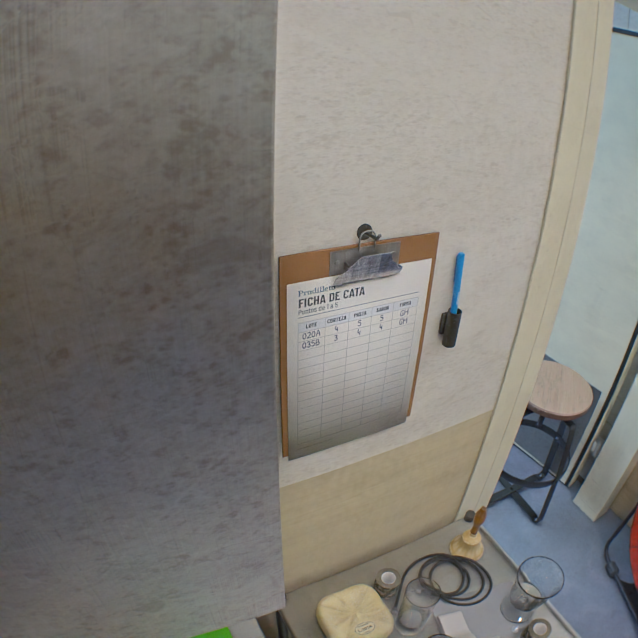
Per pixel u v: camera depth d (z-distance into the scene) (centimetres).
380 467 88.9
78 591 30.8
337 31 46.8
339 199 57.7
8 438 22.6
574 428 181.0
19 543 26.1
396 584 92.6
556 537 198.8
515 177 68.6
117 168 19.2
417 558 103.4
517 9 54.0
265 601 42.6
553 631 84.3
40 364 21.7
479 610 90.7
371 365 72.4
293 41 45.5
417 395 82.9
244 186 22.4
